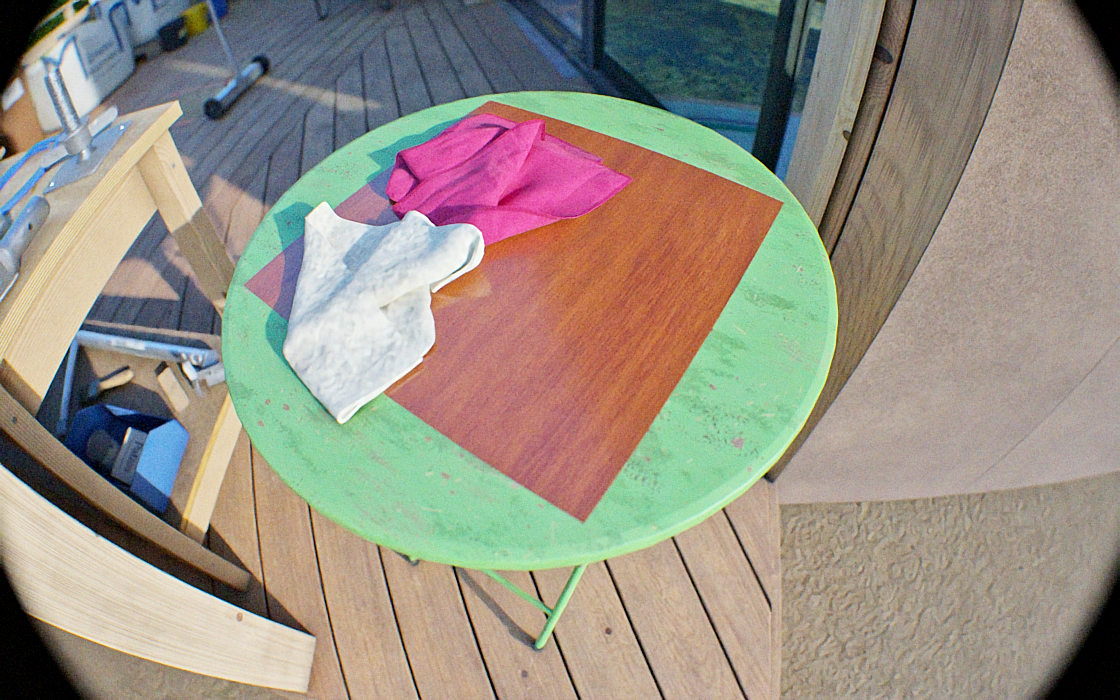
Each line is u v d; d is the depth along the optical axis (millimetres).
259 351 431
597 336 437
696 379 411
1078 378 709
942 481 1075
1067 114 358
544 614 977
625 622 928
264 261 503
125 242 674
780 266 485
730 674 847
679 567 994
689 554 1011
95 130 561
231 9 3959
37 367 487
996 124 404
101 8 2866
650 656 882
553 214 527
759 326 441
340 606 934
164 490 842
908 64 478
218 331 1381
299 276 468
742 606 934
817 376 409
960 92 423
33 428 429
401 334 433
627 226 517
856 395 810
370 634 902
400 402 400
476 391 406
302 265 475
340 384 398
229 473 1108
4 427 374
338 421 390
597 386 408
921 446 937
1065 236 483
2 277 393
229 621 617
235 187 1835
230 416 1021
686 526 350
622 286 469
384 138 635
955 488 1112
